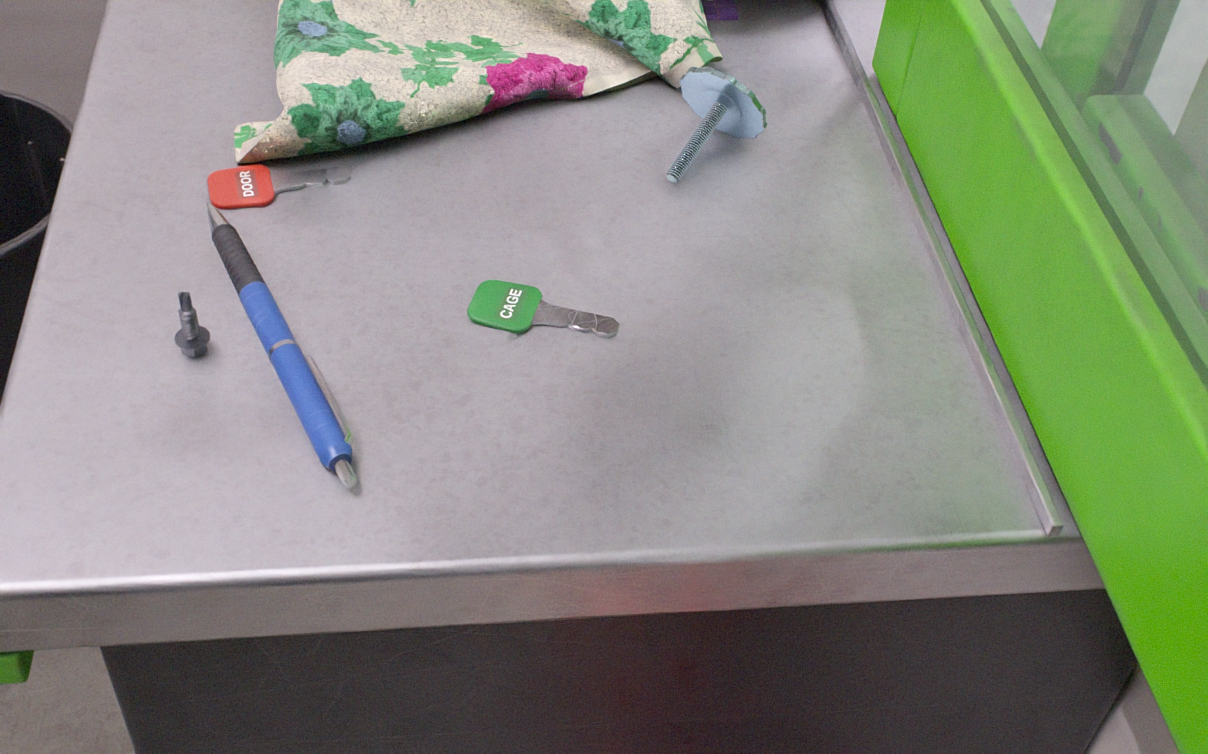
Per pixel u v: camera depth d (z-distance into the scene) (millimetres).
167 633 396
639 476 419
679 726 485
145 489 403
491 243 492
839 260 498
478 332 459
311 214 496
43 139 1433
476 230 496
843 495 420
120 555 386
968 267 486
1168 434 358
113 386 431
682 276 486
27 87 1824
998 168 458
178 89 545
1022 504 422
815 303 481
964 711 501
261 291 451
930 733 509
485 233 495
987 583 426
